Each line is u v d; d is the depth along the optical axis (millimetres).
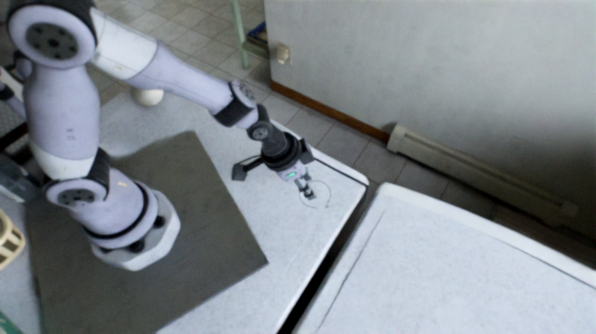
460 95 1454
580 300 547
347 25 1528
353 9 1451
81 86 331
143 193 553
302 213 650
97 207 458
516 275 571
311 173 703
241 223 628
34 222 635
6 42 2577
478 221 629
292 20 1697
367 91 1754
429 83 1501
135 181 569
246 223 628
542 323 527
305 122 2060
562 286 560
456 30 1263
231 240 609
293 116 2092
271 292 566
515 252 594
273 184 688
